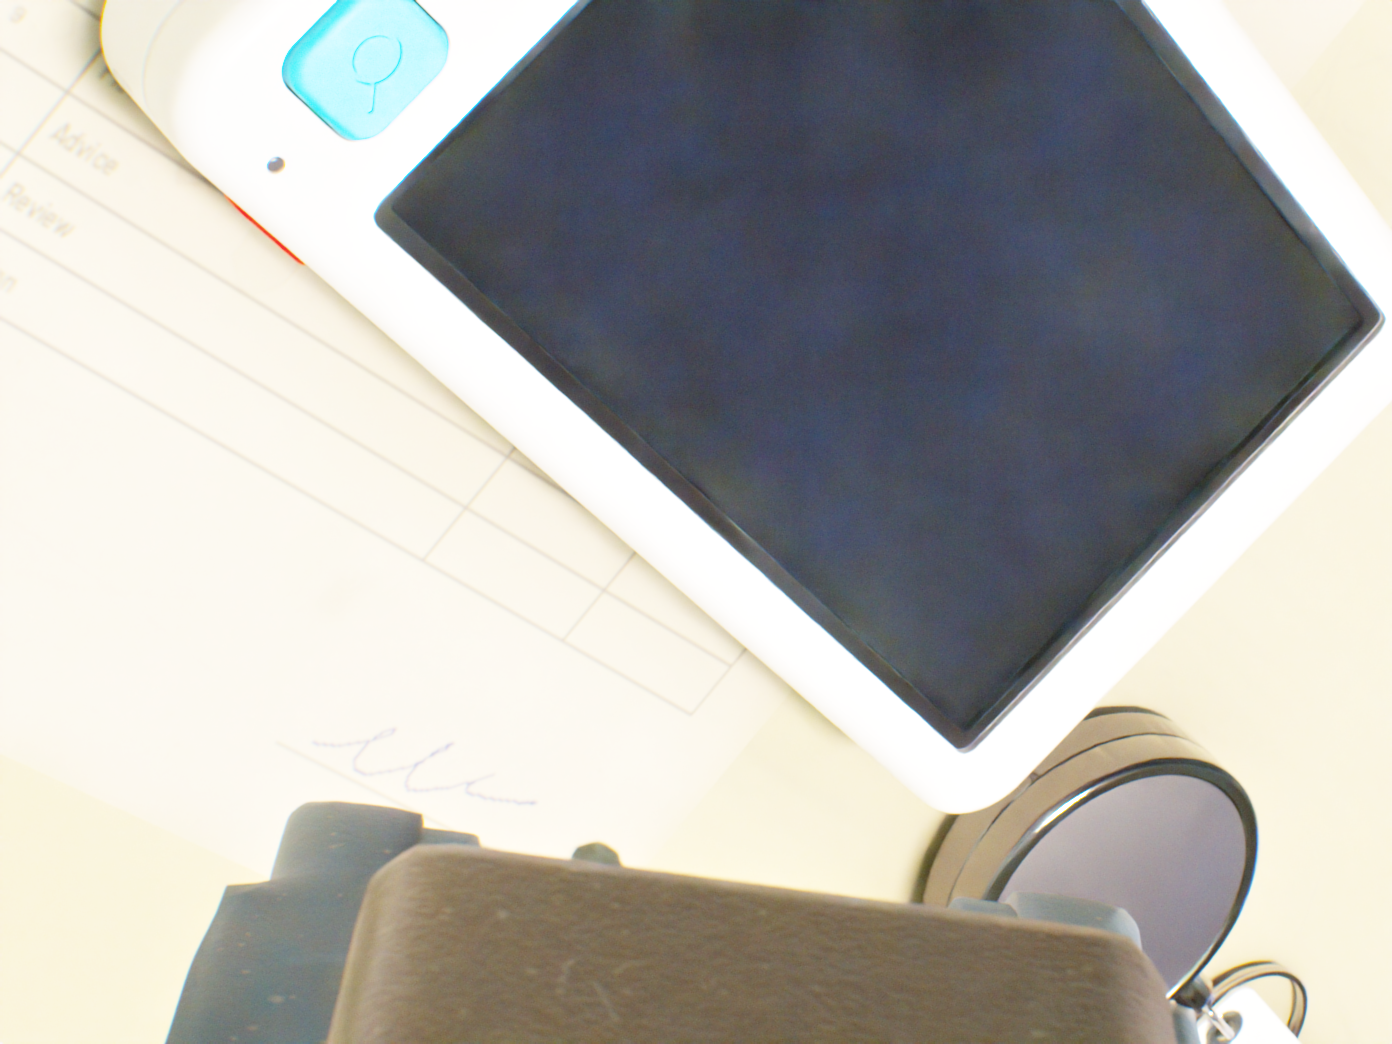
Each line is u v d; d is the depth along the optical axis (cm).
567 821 45.1
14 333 37.4
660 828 46.1
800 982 15.0
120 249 37.6
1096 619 45.4
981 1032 14.8
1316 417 45.6
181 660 40.7
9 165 36.4
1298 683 51.5
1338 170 43.7
